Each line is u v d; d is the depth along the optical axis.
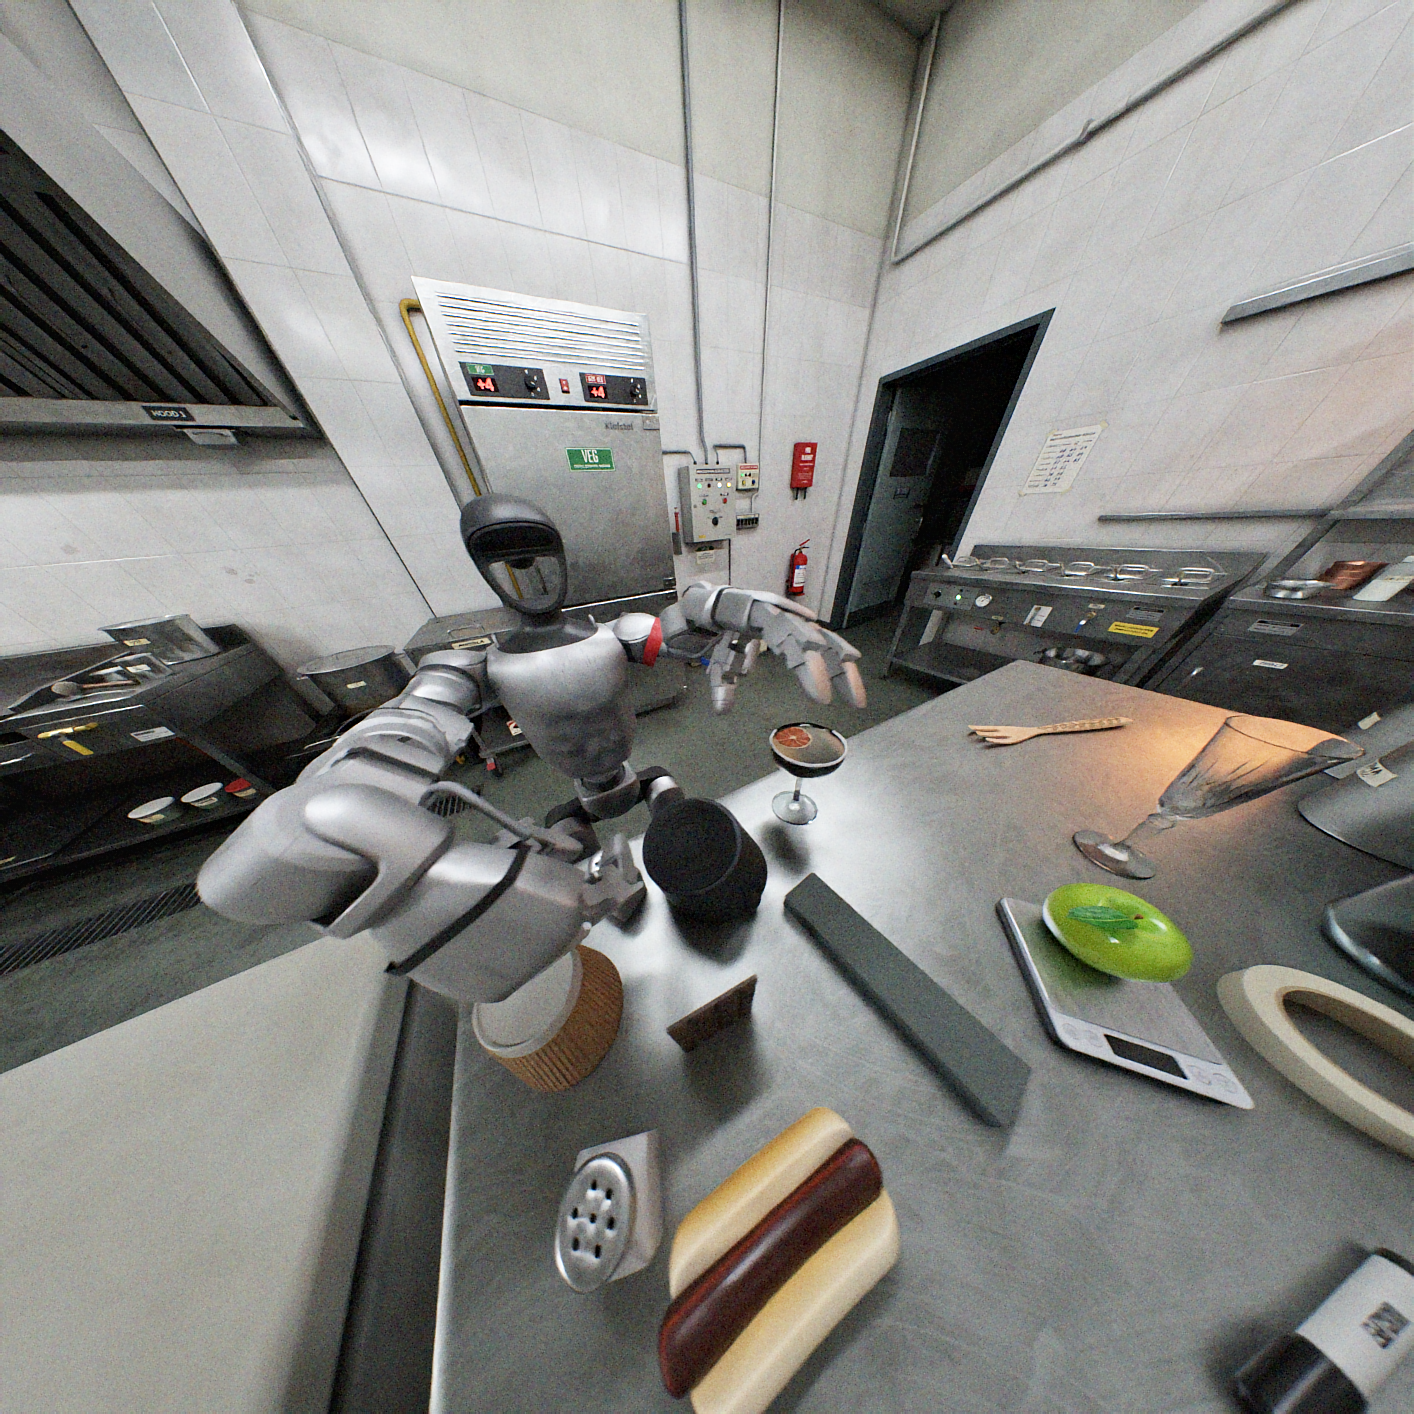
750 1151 0.225
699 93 1.403
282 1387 0.174
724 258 1.712
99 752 1.106
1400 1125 0.203
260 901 0.118
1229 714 0.596
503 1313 0.183
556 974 0.239
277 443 1.366
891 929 0.336
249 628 1.607
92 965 1.090
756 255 1.765
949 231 1.772
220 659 1.421
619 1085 0.256
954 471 4.253
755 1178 0.196
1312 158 1.055
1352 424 1.136
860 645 3.070
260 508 1.433
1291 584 1.122
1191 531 1.470
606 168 1.392
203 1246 0.207
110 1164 0.238
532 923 0.152
